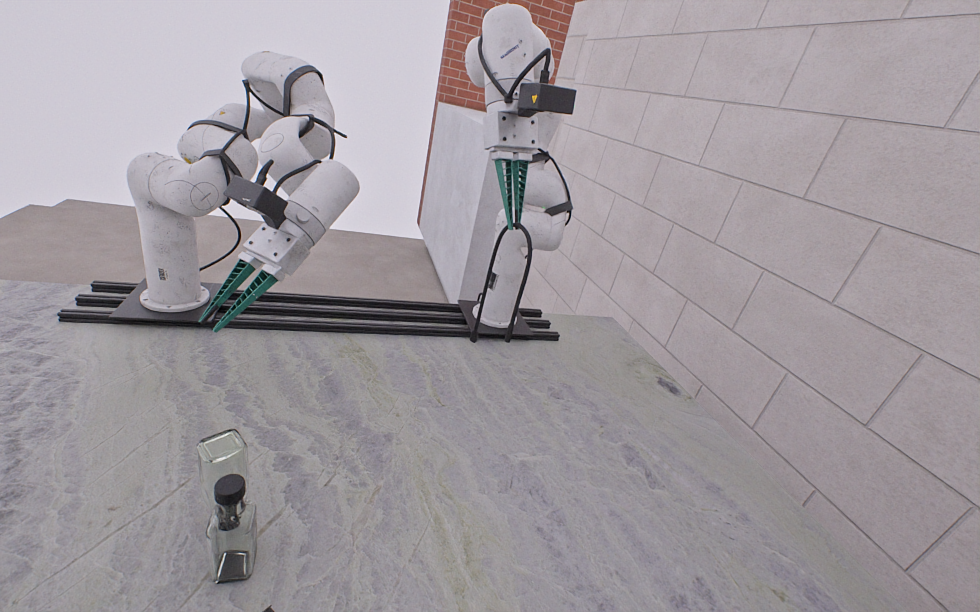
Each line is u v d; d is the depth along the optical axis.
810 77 1.119
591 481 0.788
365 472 0.701
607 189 1.938
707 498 0.813
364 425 0.790
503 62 0.623
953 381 0.826
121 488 0.593
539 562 0.628
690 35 1.524
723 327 1.319
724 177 1.350
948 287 0.842
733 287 1.295
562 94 0.585
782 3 1.205
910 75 0.920
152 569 0.515
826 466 1.025
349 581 0.551
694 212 1.455
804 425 1.078
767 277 1.195
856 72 1.018
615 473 0.819
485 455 0.789
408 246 4.127
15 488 0.563
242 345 0.916
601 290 1.932
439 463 0.750
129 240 3.060
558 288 2.303
